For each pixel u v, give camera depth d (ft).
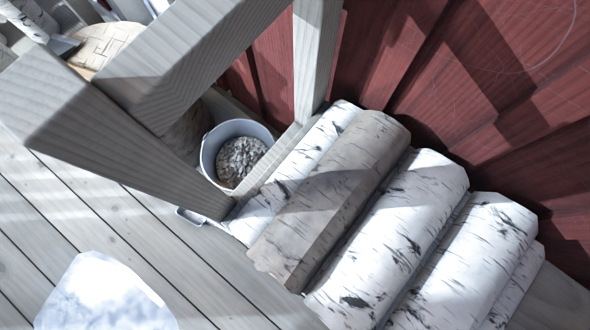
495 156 1.457
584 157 1.204
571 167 1.284
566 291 1.744
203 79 0.824
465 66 1.238
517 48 1.041
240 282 3.396
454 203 1.594
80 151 0.628
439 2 1.035
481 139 1.429
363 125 1.681
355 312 1.406
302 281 1.512
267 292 3.369
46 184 3.685
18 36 3.356
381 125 1.651
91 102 0.575
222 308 3.328
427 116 1.651
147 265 3.444
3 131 3.861
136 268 3.436
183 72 0.741
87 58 2.627
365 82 1.782
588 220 1.382
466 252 1.500
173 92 0.758
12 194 3.654
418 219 1.514
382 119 1.663
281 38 2.019
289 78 2.286
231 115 3.910
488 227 1.519
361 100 1.858
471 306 1.417
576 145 1.186
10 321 3.299
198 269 3.432
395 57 1.379
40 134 0.533
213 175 3.251
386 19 1.316
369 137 1.635
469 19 1.073
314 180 1.614
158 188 0.984
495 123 1.294
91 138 0.630
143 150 0.796
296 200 1.591
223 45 0.801
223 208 1.718
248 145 3.385
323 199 1.555
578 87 0.953
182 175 1.062
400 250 1.481
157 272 3.425
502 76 1.163
